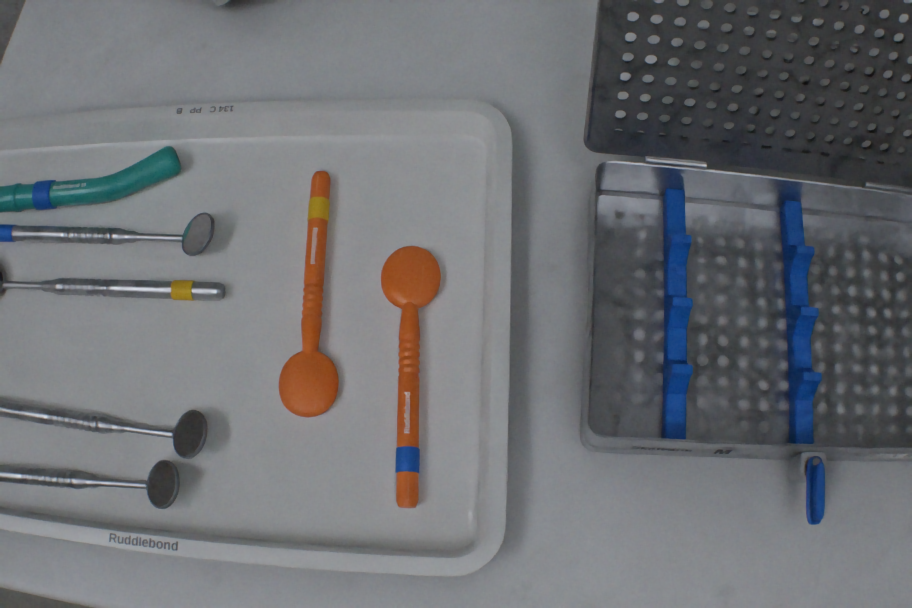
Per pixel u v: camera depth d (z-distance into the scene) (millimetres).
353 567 379
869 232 452
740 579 391
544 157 474
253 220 461
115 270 453
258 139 478
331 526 403
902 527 395
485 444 400
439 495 408
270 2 520
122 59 510
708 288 443
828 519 399
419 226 457
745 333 434
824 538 396
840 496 403
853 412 417
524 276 449
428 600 393
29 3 536
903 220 451
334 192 465
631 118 415
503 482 391
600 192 463
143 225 462
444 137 474
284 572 399
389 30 508
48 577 398
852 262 446
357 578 398
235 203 465
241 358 434
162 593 396
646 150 428
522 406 426
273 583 397
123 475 413
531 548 401
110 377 432
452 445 416
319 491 409
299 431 420
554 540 402
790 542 396
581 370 431
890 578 386
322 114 463
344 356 433
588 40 502
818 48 371
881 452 387
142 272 452
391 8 514
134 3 527
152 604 393
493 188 444
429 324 438
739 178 434
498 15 510
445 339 435
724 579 392
